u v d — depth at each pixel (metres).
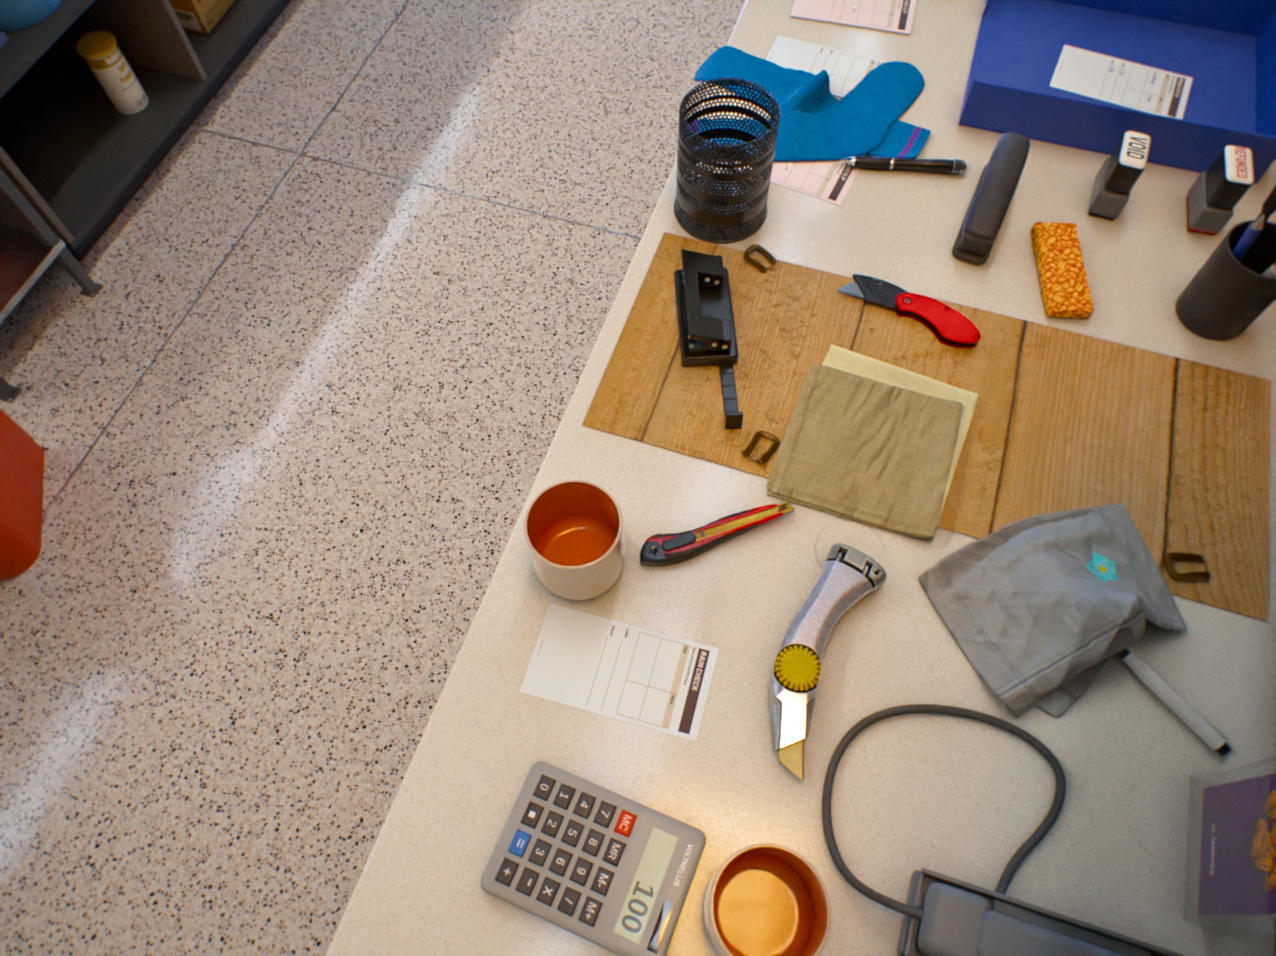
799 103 1.032
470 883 0.672
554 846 0.669
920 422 0.840
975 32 1.113
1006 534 0.792
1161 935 0.648
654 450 0.843
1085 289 0.905
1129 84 1.059
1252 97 1.045
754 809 0.693
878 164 0.996
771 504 0.801
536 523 0.762
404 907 0.665
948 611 0.761
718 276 0.895
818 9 1.135
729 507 0.814
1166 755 0.706
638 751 0.714
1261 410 0.850
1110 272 0.933
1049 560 0.762
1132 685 0.732
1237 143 0.953
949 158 1.013
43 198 2.109
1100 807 0.689
